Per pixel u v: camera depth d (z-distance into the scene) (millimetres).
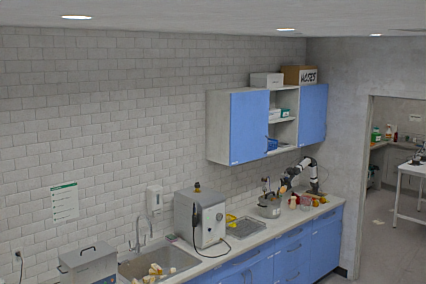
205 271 2996
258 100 3575
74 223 2888
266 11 1338
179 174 3499
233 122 3397
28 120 2560
